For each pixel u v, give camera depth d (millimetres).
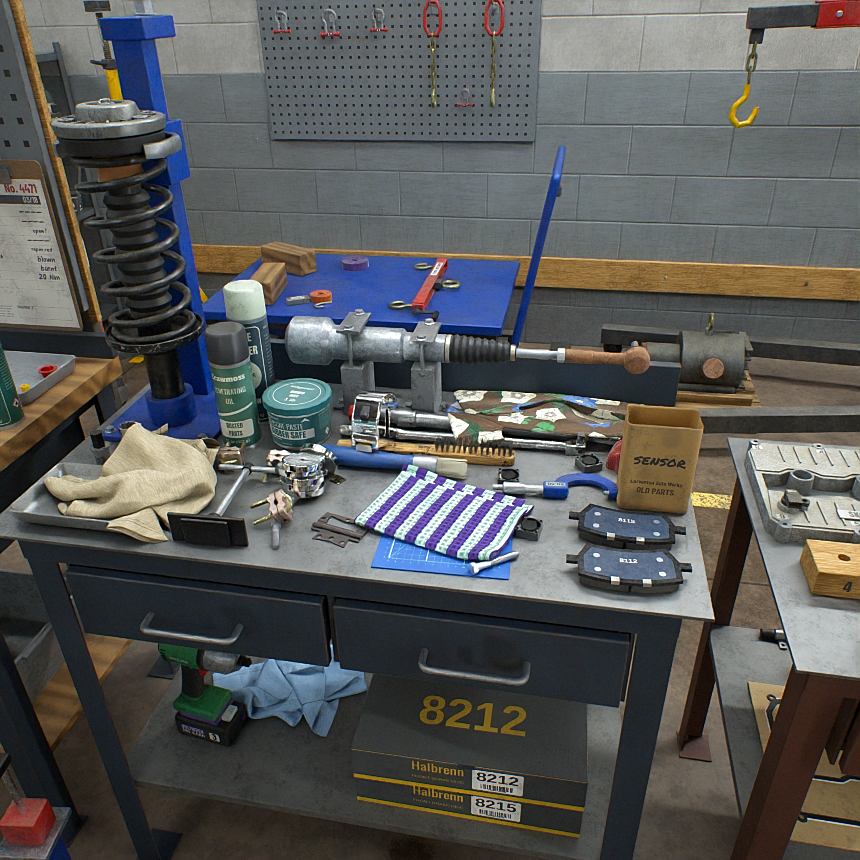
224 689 1457
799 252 3256
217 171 3582
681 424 1054
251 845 1536
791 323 3415
